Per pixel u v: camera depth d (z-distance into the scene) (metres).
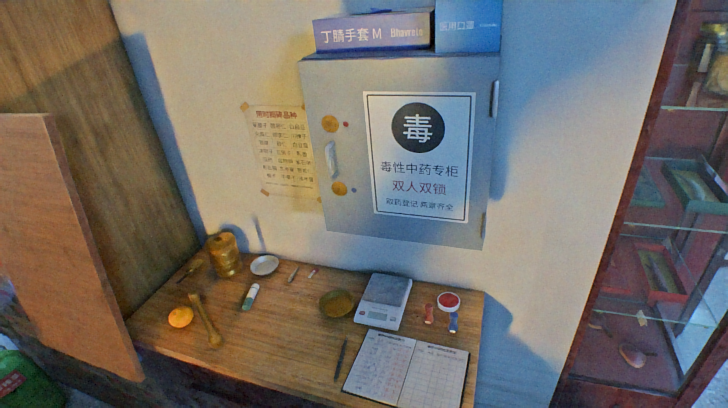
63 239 0.839
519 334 1.177
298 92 0.969
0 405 1.552
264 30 0.907
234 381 1.043
